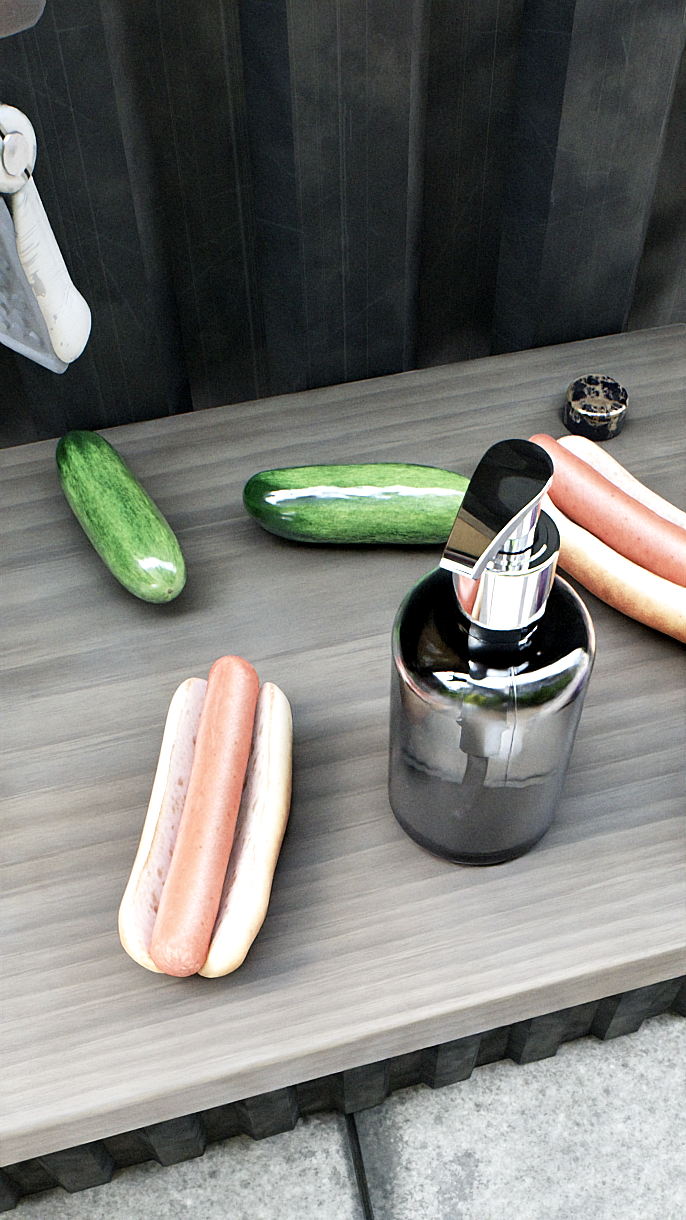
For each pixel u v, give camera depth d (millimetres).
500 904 435
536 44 441
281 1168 1390
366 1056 430
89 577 483
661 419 531
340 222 469
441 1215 1378
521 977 424
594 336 553
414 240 494
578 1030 1436
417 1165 1399
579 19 428
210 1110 1304
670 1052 1466
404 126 443
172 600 465
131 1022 411
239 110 437
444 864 440
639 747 463
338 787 450
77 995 414
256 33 411
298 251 475
